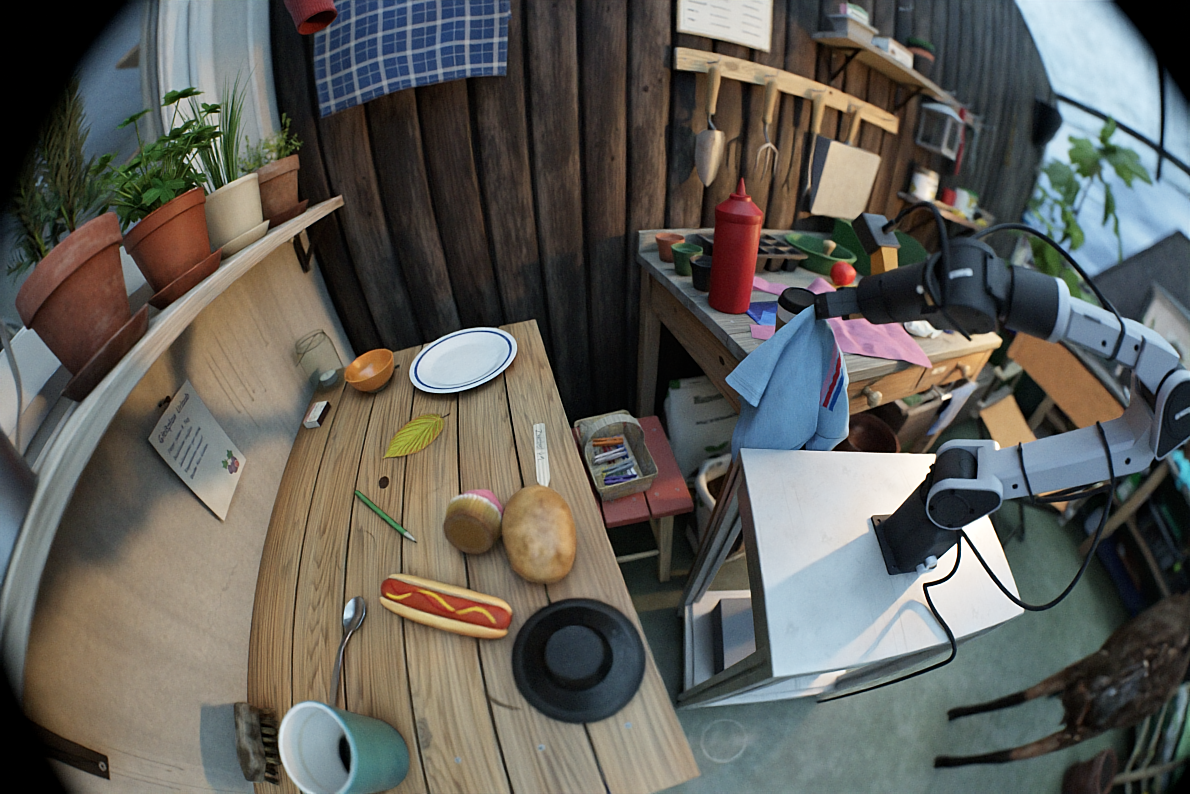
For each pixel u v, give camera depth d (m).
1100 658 0.248
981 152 0.782
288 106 0.339
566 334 0.983
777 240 0.848
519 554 0.331
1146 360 0.080
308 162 0.448
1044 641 0.695
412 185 0.587
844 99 0.624
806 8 0.427
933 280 0.231
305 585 0.331
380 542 0.384
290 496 0.419
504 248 0.763
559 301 0.908
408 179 0.574
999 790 0.377
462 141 0.561
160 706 0.090
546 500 0.357
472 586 0.356
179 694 0.121
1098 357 0.848
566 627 0.290
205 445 0.269
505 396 0.567
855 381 0.572
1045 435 1.298
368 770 0.160
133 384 0.111
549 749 0.246
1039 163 0.803
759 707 0.808
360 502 0.422
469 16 0.323
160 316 0.160
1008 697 0.476
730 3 0.423
